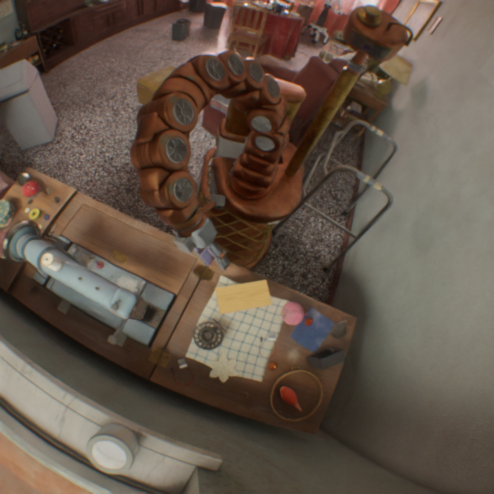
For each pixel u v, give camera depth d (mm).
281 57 2638
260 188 839
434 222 871
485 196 598
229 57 375
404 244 1041
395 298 944
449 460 301
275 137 593
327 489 323
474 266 581
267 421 609
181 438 419
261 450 494
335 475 404
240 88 447
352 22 328
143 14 2647
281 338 709
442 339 598
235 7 1691
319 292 1604
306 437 720
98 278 492
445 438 370
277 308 740
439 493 229
